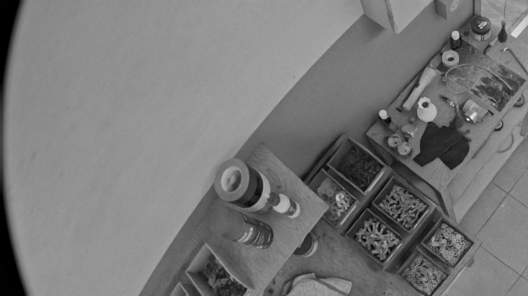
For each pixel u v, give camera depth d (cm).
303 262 124.4
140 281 78.0
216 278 84.8
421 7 105.3
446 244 125.5
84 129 48.4
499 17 260.3
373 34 116.1
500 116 147.8
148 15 51.2
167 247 83.7
